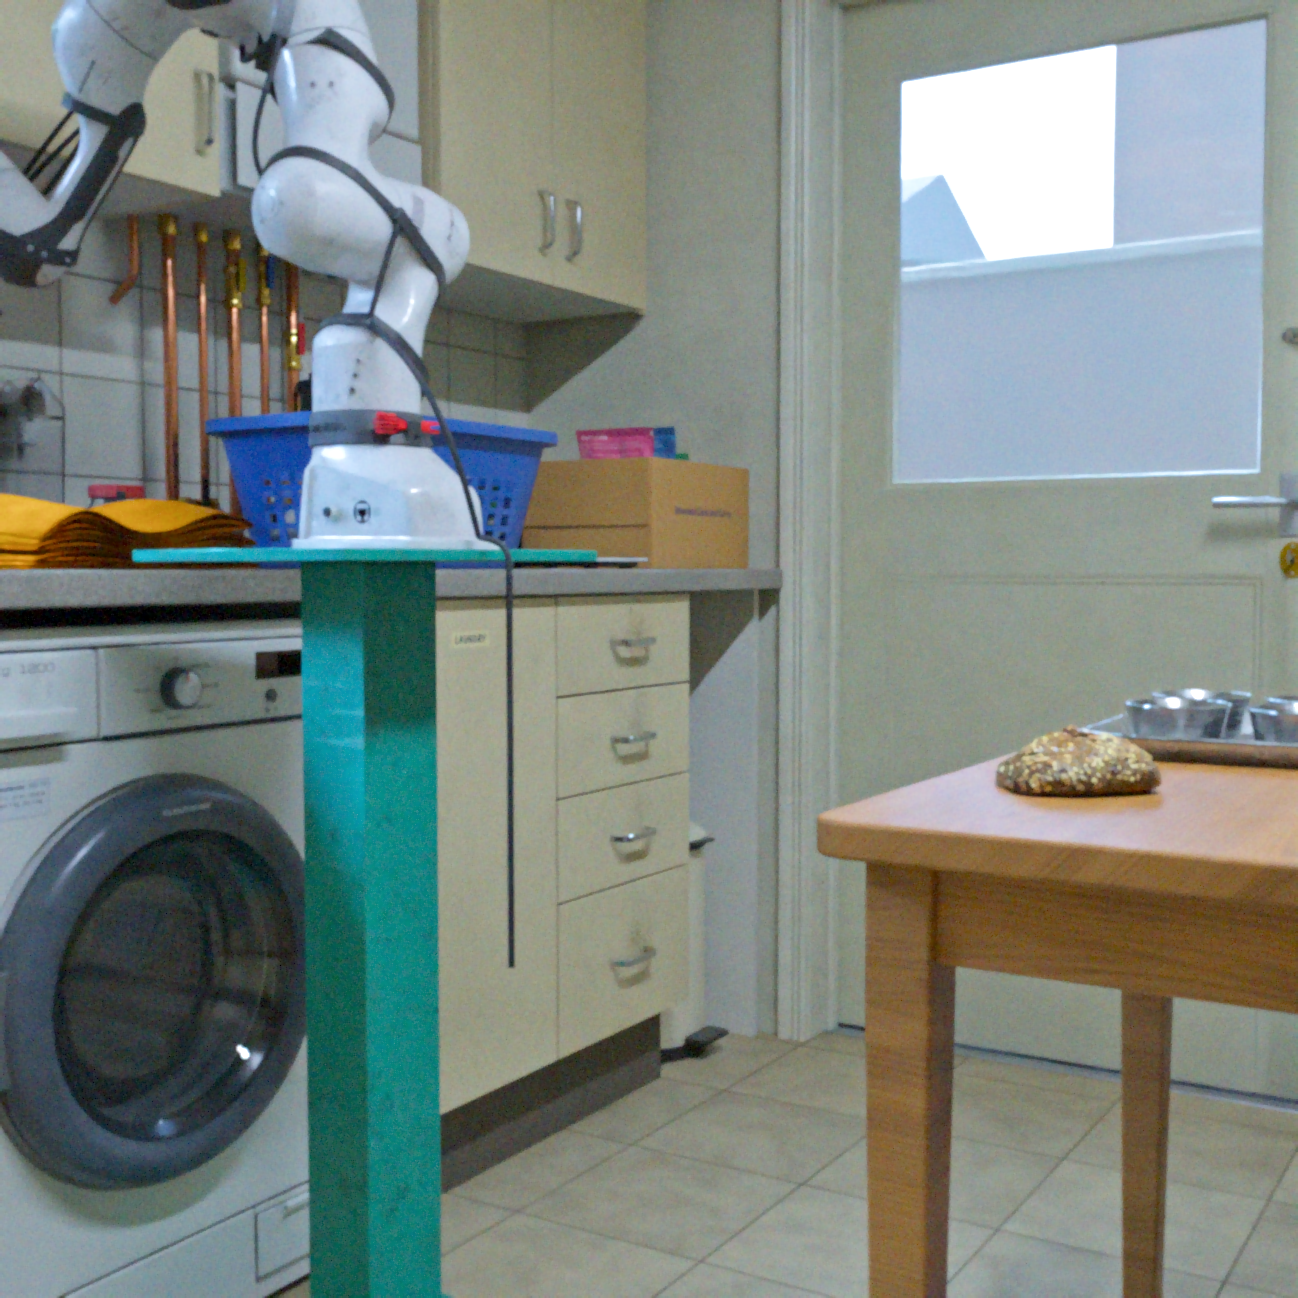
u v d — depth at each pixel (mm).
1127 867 904
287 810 1909
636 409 3139
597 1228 2141
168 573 1698
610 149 2947
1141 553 2728
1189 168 2675
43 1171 1624
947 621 2929
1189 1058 2723
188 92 2080
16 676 1575
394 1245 1611
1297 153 2566
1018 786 1113
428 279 1603
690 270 3059
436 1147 1652
